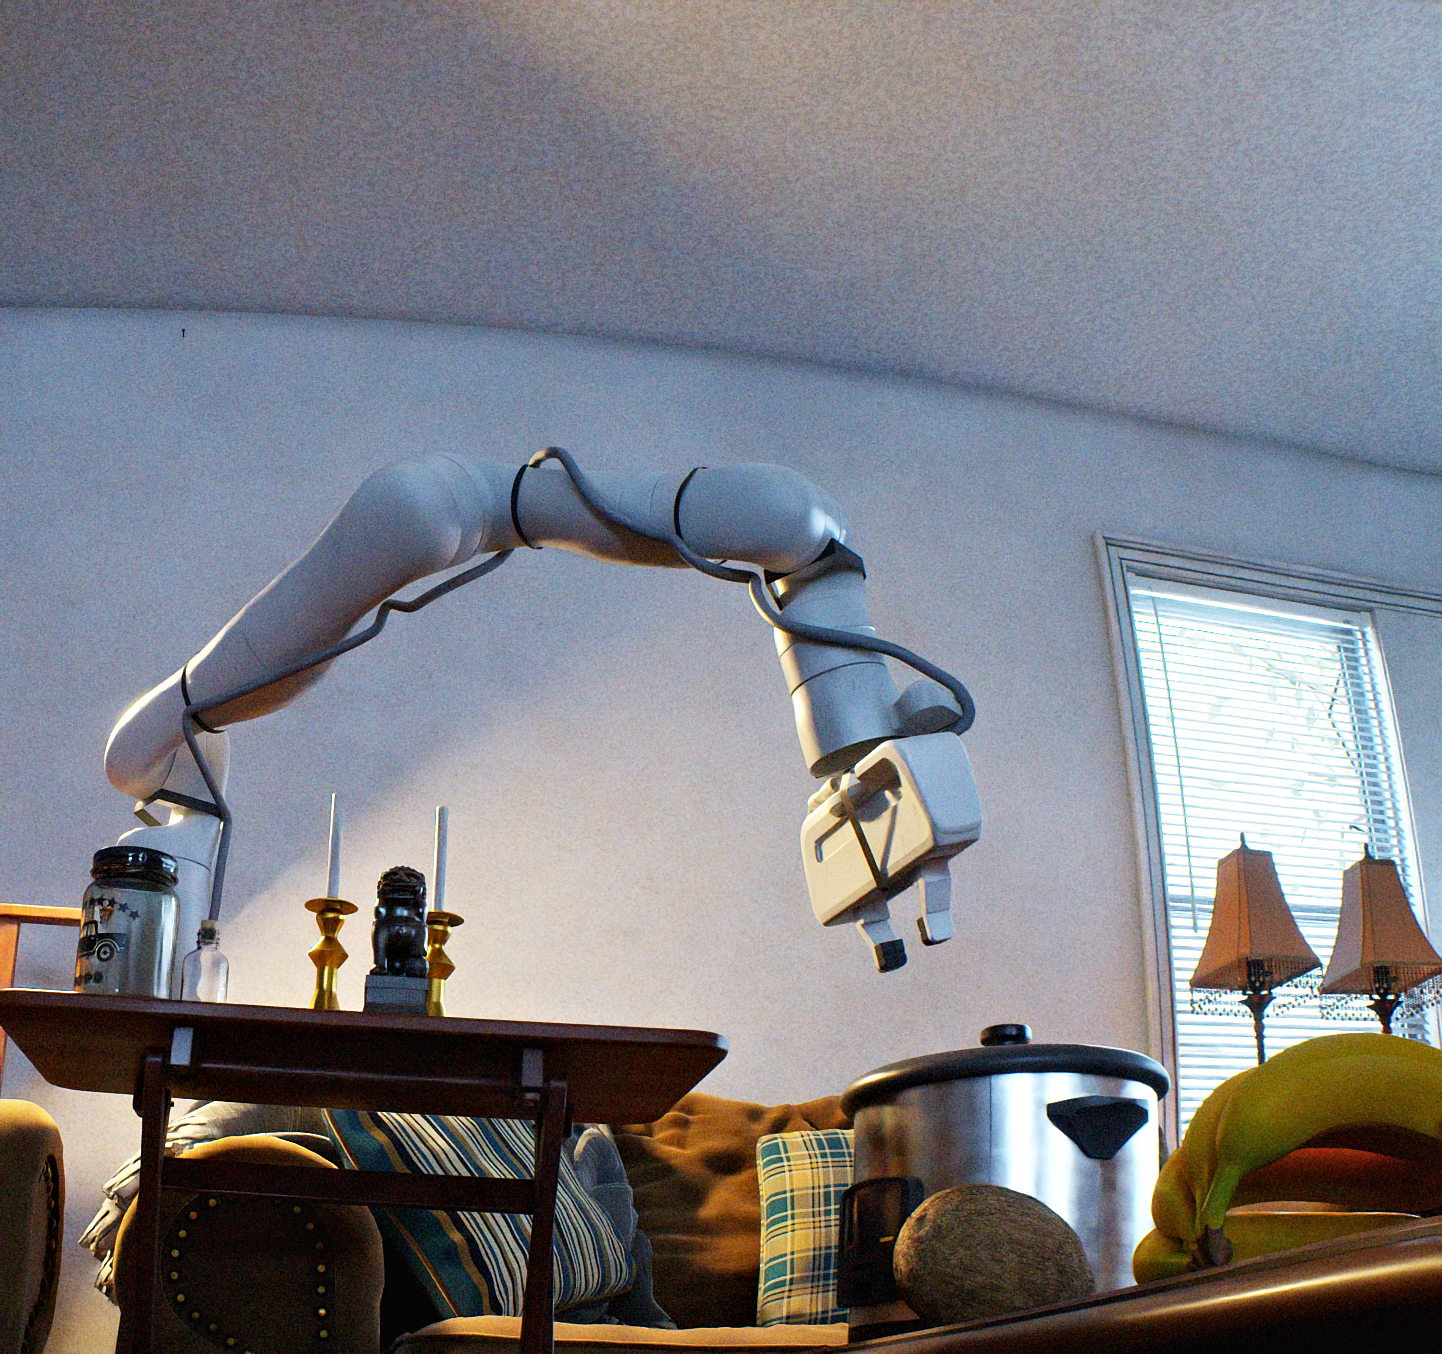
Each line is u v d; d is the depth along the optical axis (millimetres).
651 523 1119
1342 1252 367
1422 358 2729
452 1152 2003
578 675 3008
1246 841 2853
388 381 3230
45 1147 1609
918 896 2840
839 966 2809
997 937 2806
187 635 3071
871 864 997
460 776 2957
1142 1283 555
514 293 3146
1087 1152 1021
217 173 2889
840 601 1025
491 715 2991
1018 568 3040
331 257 3101
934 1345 678
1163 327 2844
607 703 2987
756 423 3166
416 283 3153
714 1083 2758
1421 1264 316
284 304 3263
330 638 1362
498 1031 1255
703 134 2621
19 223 3068
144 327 3302
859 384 3190
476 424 3189
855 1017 2778
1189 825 2873
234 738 3001
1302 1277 372
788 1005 2792
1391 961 2329
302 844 2932
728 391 3193
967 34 2247
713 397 3190
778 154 2633
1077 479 3103
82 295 3285
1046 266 2761
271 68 2605
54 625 3092
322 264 3126
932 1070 1084
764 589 3047
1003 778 2902
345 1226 1688
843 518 1070
